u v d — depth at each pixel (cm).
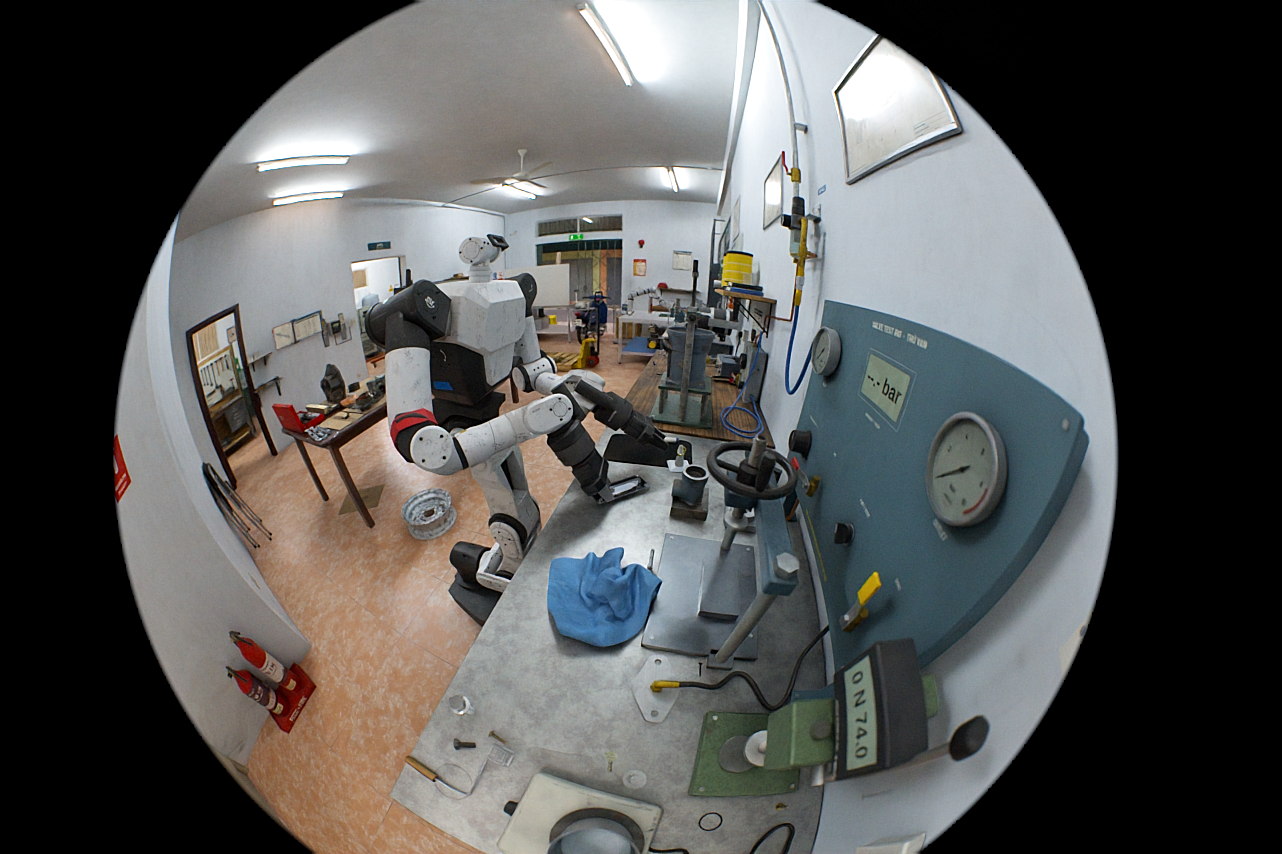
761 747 20.8
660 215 554.7
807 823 13.4
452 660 106.8
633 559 61.5
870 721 10.5
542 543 64.6
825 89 21.3
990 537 10.3
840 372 42.8
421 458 44.8
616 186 448.6
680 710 35.1
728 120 167.3
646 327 711.2
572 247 759.1
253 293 148.1
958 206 10.1
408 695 86.5
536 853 12.3
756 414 125.5
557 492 214.1
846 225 42.9
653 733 32.1
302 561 131.6
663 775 26.1
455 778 22.2
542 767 26.7
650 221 568.1
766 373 126.6
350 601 119.4
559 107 161.4
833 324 44.9
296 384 263.2
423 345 46.5
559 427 63.8
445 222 441.3
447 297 50.7
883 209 27.4
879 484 29.3
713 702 35.7
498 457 90.2
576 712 34.9
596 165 338.1
